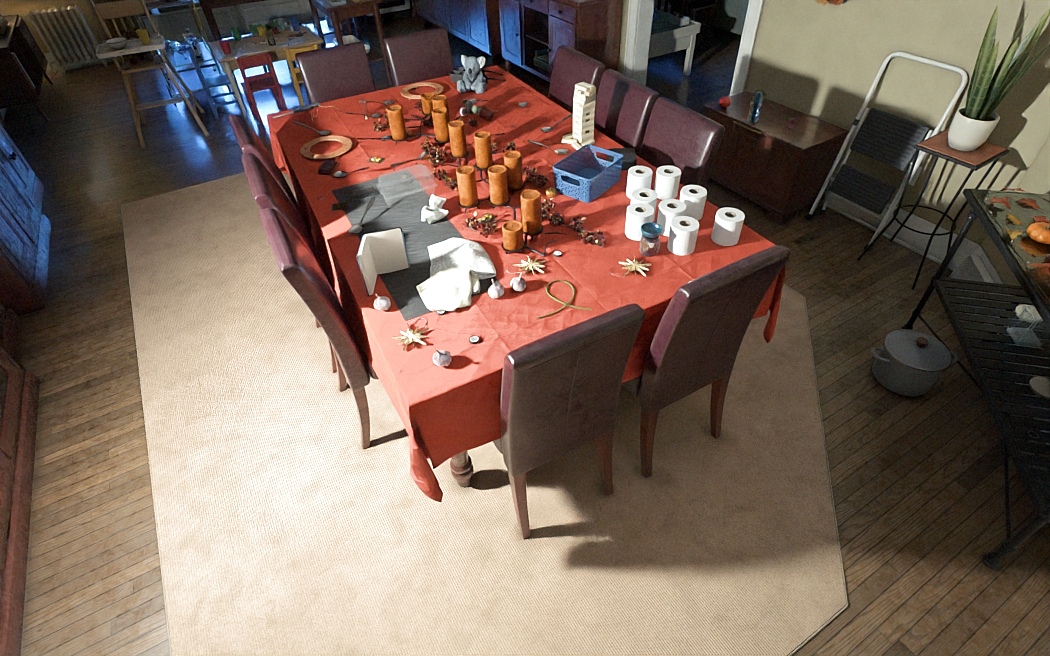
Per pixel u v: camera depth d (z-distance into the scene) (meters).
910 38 2.928
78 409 2.609
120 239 3.672
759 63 3.746
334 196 2.475
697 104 4.996
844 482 2.202
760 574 1.946
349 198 2.456
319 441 2.423
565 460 2.312
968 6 2.669
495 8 5.555
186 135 4.864
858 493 2.166
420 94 3.340
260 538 2.104
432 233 2.230
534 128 2.932
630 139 2.796
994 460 2.253
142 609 1.933
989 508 2.103
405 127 2.804
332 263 2.328
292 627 1.869
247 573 2.008
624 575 1.959
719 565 1.974
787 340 2.781
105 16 4.427
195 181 4.233
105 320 3.073
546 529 2.094
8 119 5.269
